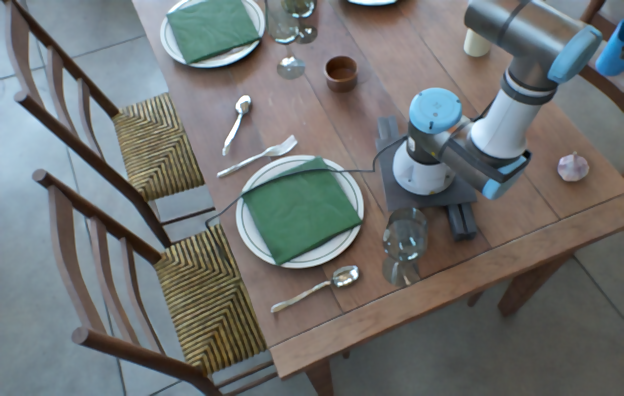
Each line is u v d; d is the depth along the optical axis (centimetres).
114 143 220.6
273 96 130.1
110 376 174.7
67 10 260.3
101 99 161.5
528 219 109.5
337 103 127.7
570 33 70.3
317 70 133.3
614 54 104.2
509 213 110.4
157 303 185.4
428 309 101.8
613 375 165.3
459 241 108.1
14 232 203.1
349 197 112.5
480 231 109.0
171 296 137.7
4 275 194.8
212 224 199.1
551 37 71.0
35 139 223.9
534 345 170.5
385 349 172.4
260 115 127.5
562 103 215.1
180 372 117.4
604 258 182.9
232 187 118.1
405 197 108.5
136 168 157.8
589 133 207.3
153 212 162.2
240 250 110.4
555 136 118.8
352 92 129.1
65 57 146.5
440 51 133.3
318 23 141.1
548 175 114.1
